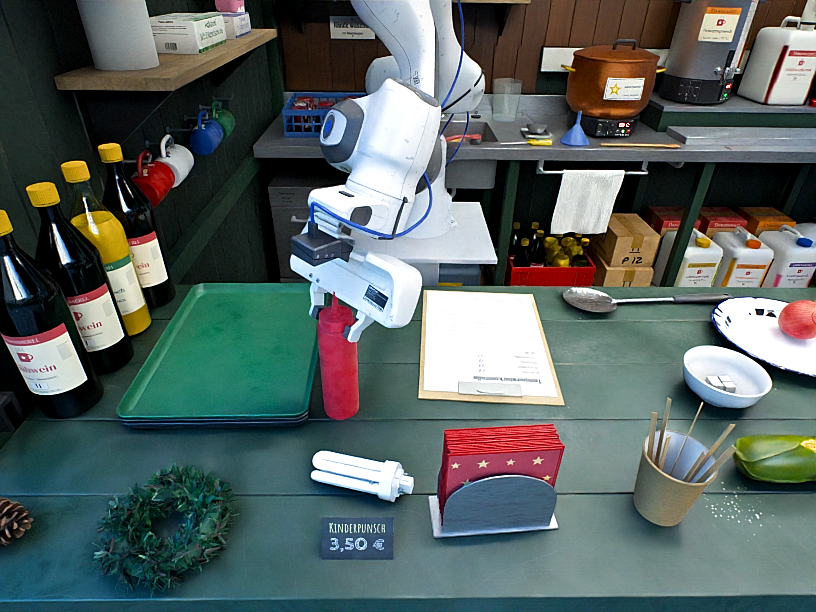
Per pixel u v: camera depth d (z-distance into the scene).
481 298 1.032
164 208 1.318
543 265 2.548
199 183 1.552
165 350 0.851
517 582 0.554
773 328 0.963
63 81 0.872
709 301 1.027
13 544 0.582
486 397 0.792
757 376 0.791
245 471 0.672
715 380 0.797
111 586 0.544
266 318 0.936
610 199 2.069
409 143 0.592
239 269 1.949
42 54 0.843
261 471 0.673
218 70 1.612
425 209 1.191
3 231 0.616
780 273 2.454
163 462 0.682
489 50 2.368
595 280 2.521
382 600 0.540
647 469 0.590
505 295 1.043
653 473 0.581
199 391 0.772
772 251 2.375
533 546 0.590
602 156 2.027
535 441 0.556
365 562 0.571
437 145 0.725
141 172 1.075
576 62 2.109
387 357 0.876
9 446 0.701
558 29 2.326
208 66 1.043
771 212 2.675
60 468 0.672
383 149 0.592
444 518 0.582
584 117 2.156
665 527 0.612
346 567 0.566
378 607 0.548
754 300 1.005
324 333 0.671
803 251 2.389
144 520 0.590
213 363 0.827
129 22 0.898
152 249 0.936
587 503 0.639
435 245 1.190
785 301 1.046
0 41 0.754
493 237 2.899
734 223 2.575
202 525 0.574
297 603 0.541
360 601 0.541
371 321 0.658
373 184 0.602
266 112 2.346
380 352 0.887
